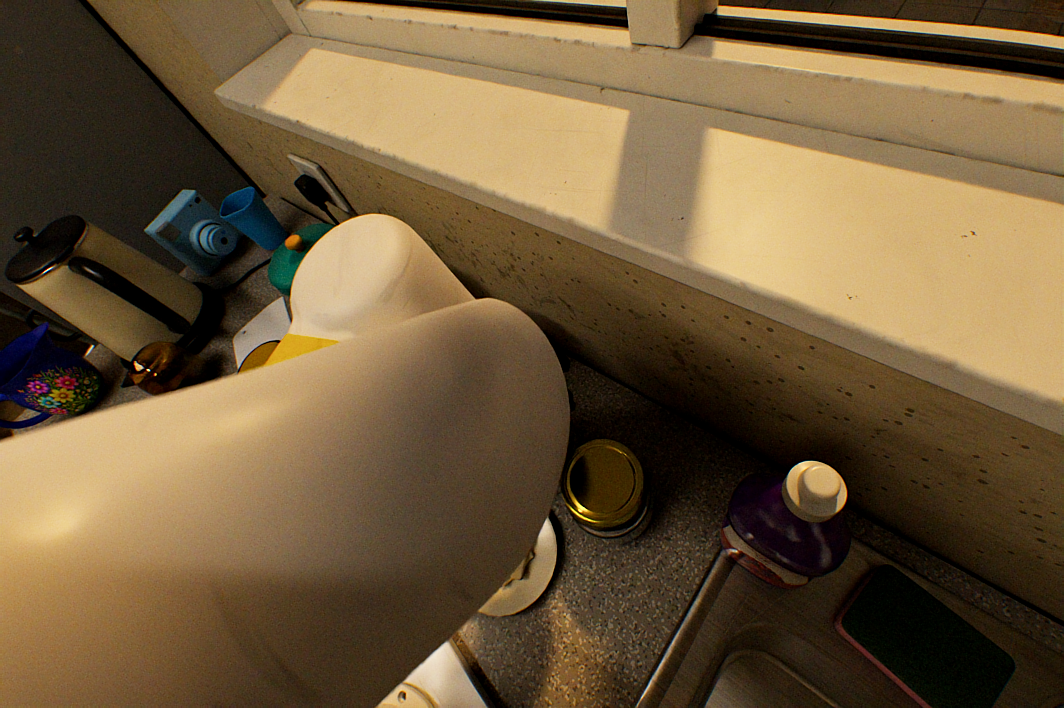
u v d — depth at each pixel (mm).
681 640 410
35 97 749
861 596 370
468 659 446
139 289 645
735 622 408
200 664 72
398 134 452
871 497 411
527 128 404
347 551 87
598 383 565
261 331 760
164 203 942
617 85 402
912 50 279
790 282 264
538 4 436
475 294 674
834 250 268
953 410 271
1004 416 251
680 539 456
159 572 72
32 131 762
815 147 312
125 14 681
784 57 314
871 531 420
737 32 334
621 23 384
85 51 772
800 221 284
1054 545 306
